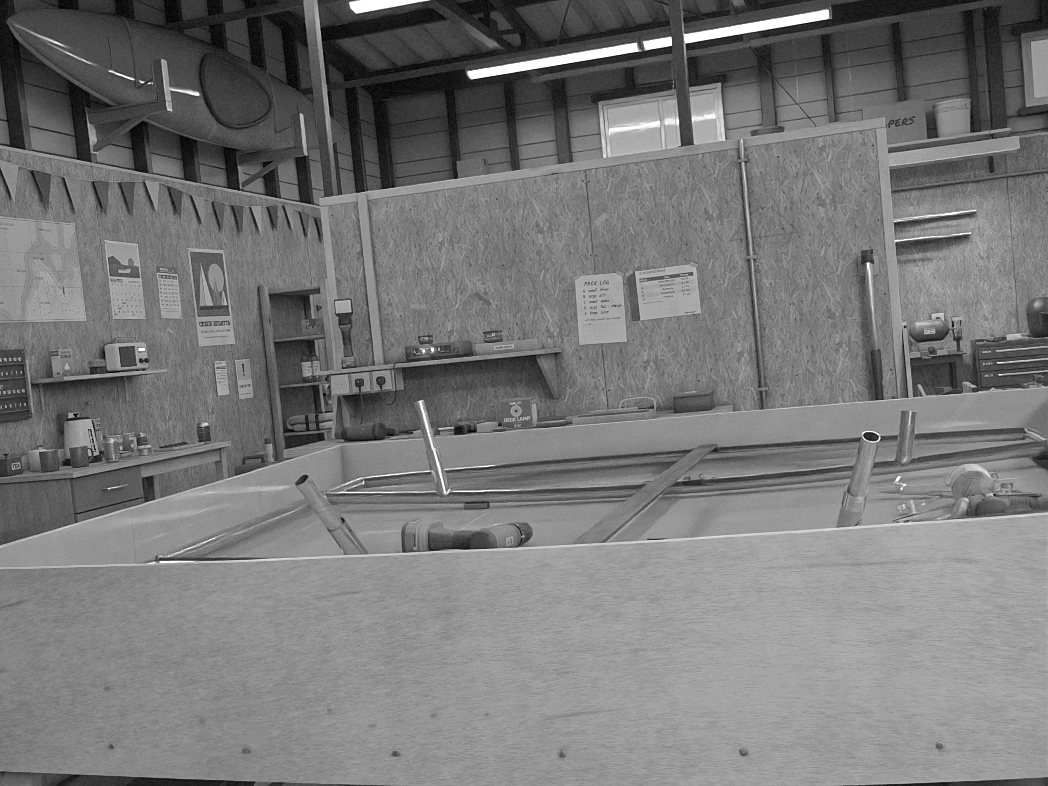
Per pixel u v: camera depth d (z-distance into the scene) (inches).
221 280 299.89
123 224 263.18
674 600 53.34
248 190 324.89
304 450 198.62
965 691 51.45
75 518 208.97
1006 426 122.43
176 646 61.39
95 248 253.14
